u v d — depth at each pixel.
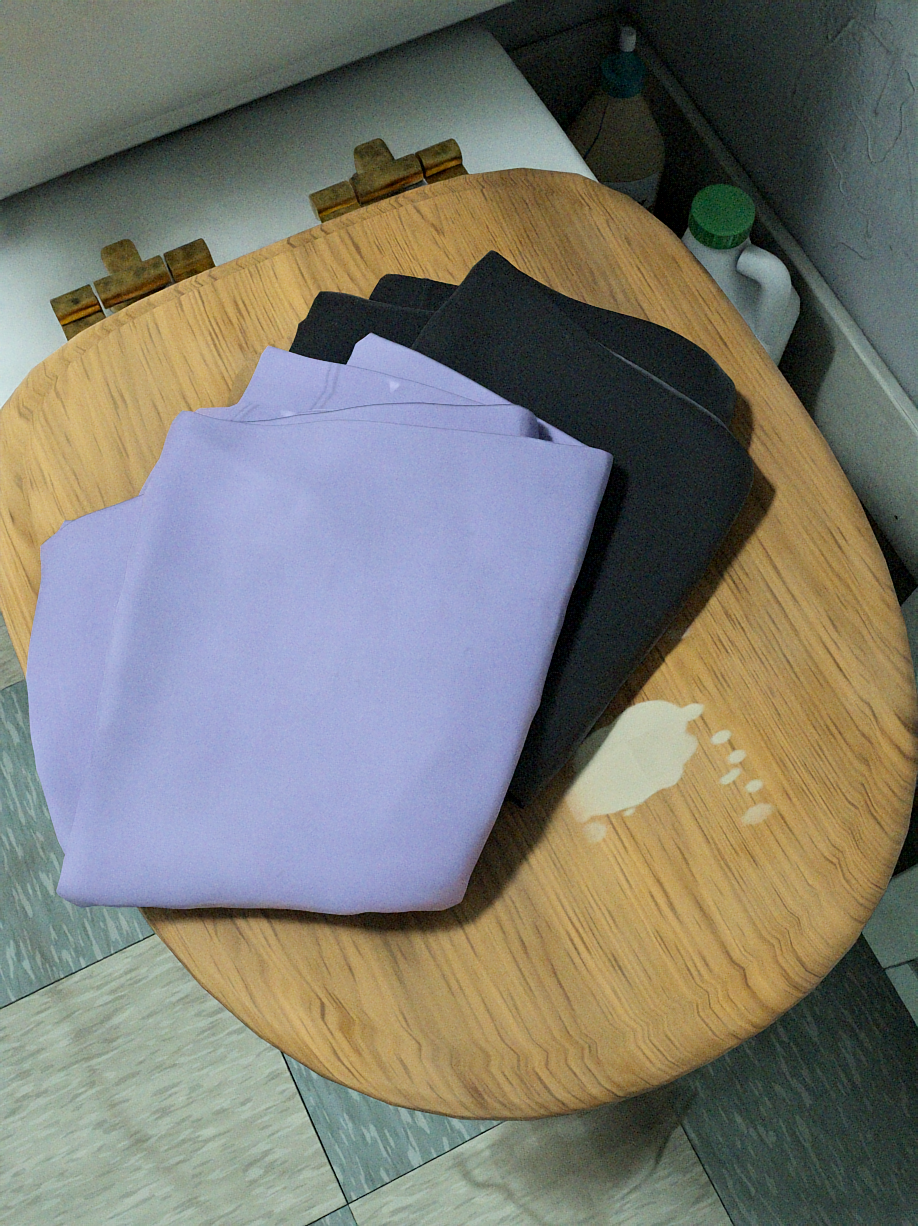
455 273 0.599
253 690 0.490
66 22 0.576
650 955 0.486
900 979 0.820
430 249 0.604
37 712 0.499
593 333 0.552
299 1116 0.869
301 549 0.503
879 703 0.524
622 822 0.504
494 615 0.487
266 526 0.508
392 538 0.500
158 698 0.491
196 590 0.505
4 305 0.654
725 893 0.494
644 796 0.506
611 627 0.509
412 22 0.689
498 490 0.503
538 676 0.485
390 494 0.503
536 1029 0.477
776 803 0.506
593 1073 0.473
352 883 0.463
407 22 0.688
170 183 0.682
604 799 0.506
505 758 0.473
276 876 0.467
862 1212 0.844
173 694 0.492
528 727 0.483
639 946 0.487
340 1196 0.851
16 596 0.545
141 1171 0.857
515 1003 0.480
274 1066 0.881
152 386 0.578
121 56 0.609
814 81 0.863
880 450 0.972
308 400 0.555
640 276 0.600
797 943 0.488
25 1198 0.850
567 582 0.499
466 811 0.467
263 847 0.468
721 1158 0.858
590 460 0.512
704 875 0.496
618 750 0.513
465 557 0.497
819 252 0.955
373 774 0.470
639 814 0.505
